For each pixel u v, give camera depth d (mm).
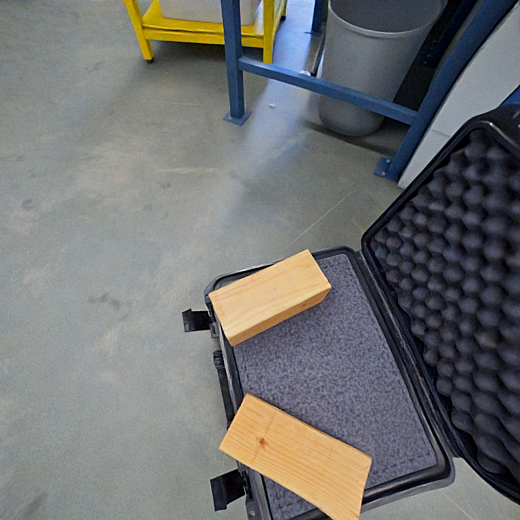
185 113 1089
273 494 441
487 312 406
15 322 704
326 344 556
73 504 548
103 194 901
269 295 502
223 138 1025
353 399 511
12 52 1248
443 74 651
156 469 566
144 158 975
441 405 481
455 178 433
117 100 1132
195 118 1075
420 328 529
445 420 473
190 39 1145
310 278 518
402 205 536
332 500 367
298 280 515
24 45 1280
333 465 385
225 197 901
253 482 445
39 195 899
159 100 1128
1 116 1070
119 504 543
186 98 1134
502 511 561
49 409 615
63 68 1236
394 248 566
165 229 842
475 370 434
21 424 605
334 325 574
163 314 722
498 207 376
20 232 832
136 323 711
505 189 375
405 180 897
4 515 554
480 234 417
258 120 1073
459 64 628
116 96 1146
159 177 936
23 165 961
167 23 1144
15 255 795
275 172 953
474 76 602
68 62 1259
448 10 1494
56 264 783
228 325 478
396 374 531
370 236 620
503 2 567
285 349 551
